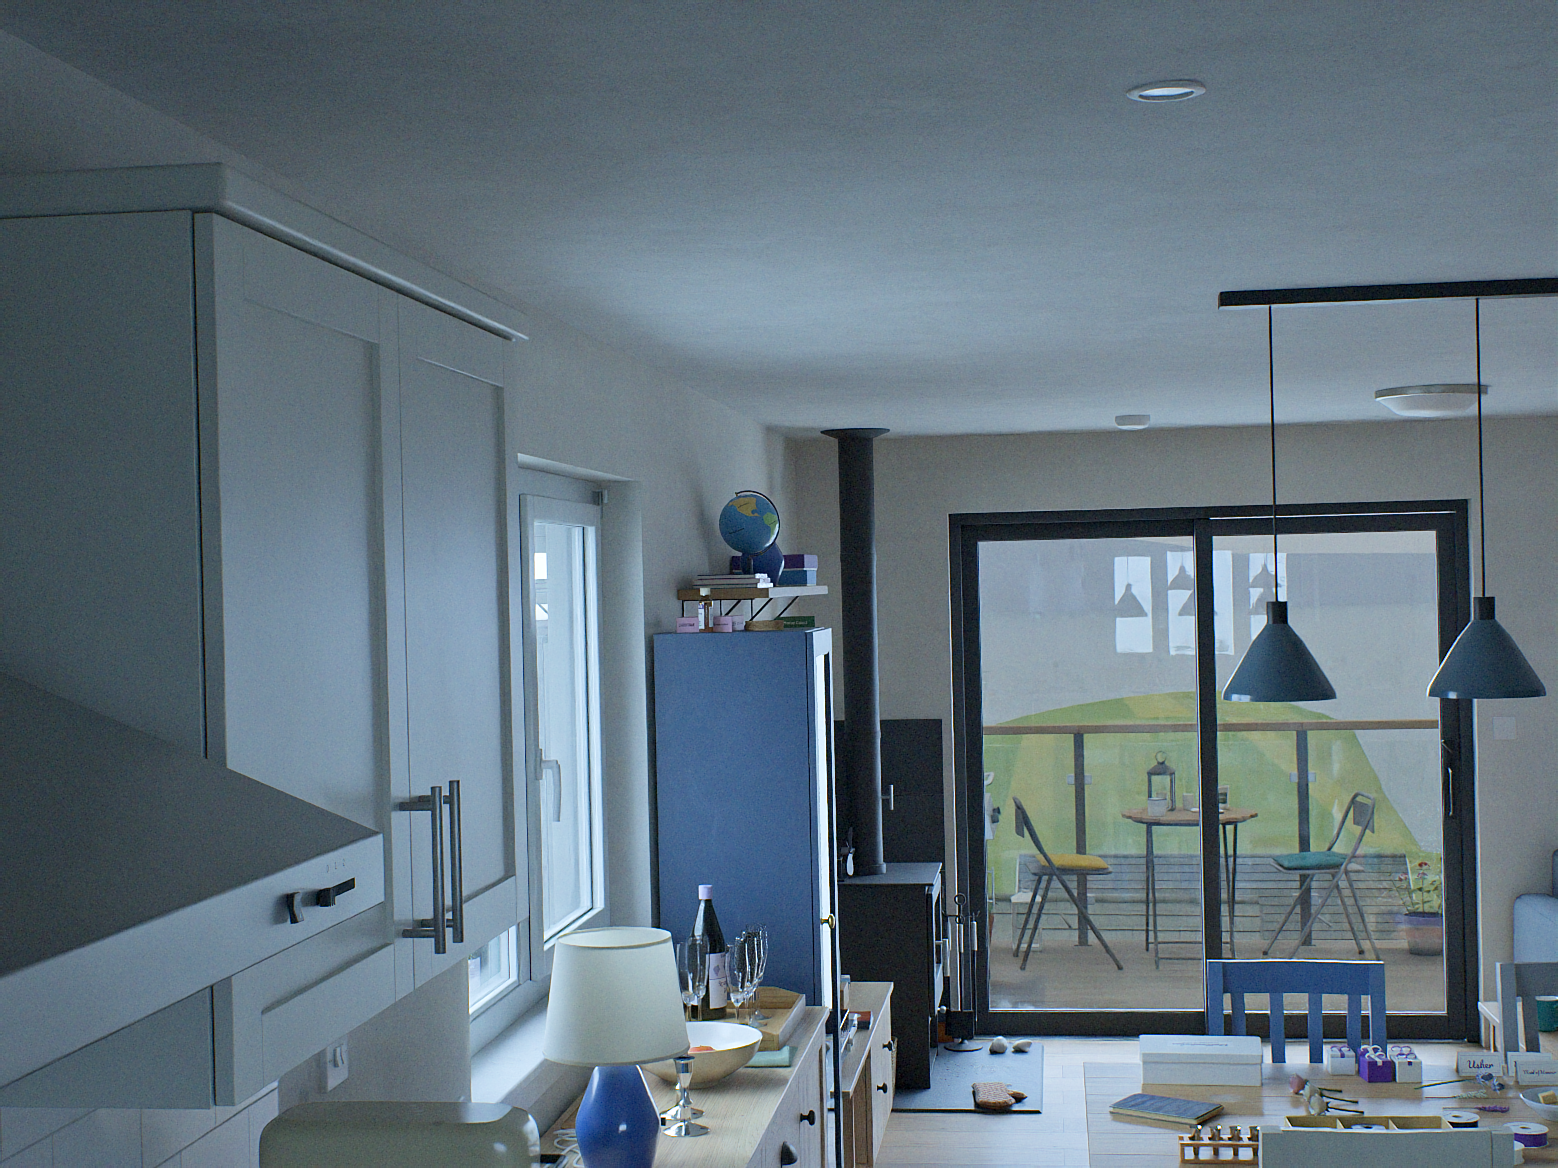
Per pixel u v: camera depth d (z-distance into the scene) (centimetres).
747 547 602.8
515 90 232.1
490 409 248.5
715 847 512.1
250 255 172.6
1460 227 341.2
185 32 205.0
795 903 509.6
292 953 180.5
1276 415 744.6
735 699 511.2
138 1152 224.7
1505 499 788.5
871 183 291.4
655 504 531.2
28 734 134.1
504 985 422.1
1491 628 405.1
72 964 109.3
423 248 337.6
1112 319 453.2
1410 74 234.5
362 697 200.2
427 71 222.6
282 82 225.9
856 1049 600.5
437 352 224.8
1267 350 524.4
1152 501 806.1
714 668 511.9
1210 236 344.3
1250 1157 382.2
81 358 166.4
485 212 306.7
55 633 166.9
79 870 119.6
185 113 239.3
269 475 177.7
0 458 167.4
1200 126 259.3
